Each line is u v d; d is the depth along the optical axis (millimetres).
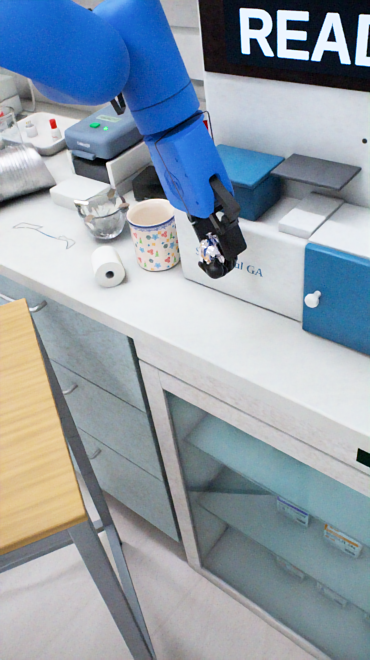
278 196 806
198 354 803
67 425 1196
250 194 753
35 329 1016
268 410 807
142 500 1414
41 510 677
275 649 1327
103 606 1453
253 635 1355
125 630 894
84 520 674
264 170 759
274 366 766
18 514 677
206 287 913
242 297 868
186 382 920
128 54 526
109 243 1048
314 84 692
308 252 711
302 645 1302
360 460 738
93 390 1185
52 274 999
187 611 1416
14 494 699
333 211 750
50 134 1465
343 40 638
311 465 821
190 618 1403
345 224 728
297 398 720
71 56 492
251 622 1377
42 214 1164
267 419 823
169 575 1490
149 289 929
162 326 857
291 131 755
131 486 1404
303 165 742
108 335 988
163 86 589
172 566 1507
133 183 1125
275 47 695
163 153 645
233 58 742
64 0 481
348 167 723
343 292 713
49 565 1555
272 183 779
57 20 478
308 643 1283
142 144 1165
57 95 559
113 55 509
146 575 1498
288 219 745
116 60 512
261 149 803
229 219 656
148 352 932
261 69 726
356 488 783
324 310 753
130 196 1170
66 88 507
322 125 721
